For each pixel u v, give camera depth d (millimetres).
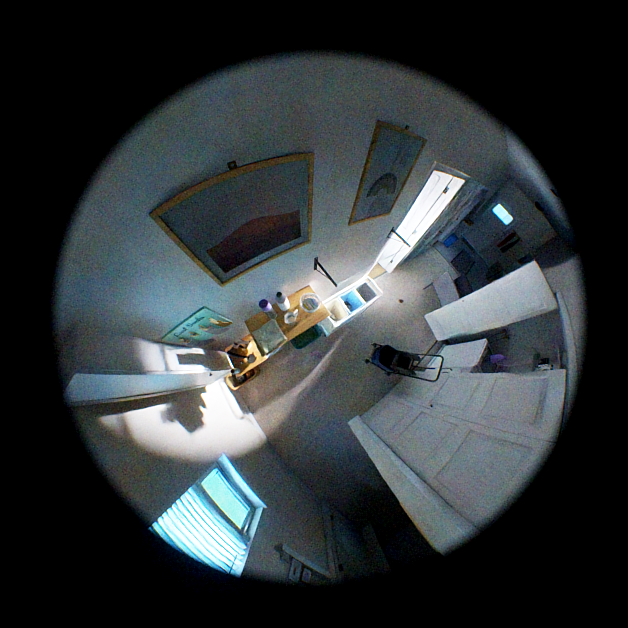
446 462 514
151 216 181
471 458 409
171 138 91
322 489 1395
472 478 303
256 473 994
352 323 2297
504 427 379
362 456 1616
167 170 138
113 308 237
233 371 1065
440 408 989
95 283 148
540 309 577
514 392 474
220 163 203
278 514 706
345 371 2044
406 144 333
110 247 144
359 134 270
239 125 146
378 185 526
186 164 156
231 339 1095
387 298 2504
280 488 1051
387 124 236
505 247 2503
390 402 1688
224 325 812
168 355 554
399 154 379
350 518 1166
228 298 673
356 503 1294
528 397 351
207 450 757
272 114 152
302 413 1808
